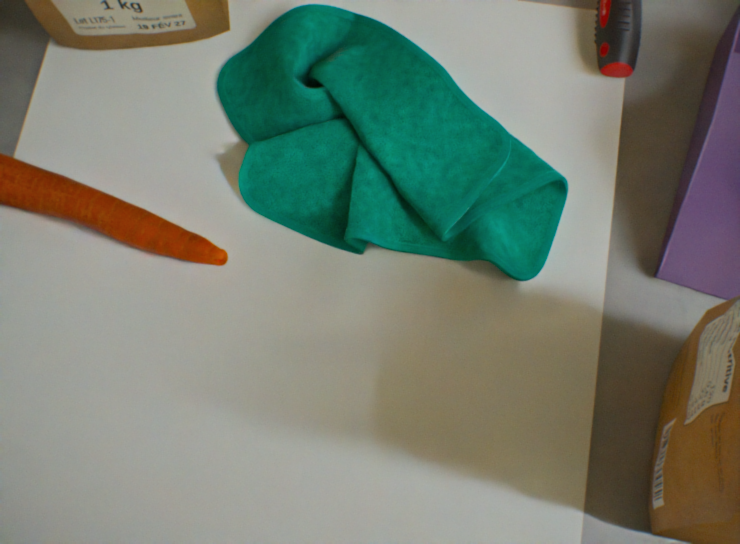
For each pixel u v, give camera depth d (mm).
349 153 548
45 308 536
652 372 528
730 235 551
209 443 513
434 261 545
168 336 531
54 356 527
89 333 531
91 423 516
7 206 554
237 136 569
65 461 510
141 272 542
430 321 534
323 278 542
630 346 532
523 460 511
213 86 579
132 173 561
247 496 504
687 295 541
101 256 545
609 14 570
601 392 524
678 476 431
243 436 514
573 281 541
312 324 533
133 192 557
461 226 542
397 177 541
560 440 514
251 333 532
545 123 572
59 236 549
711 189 560
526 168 546
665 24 595
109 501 503
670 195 560
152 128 570
